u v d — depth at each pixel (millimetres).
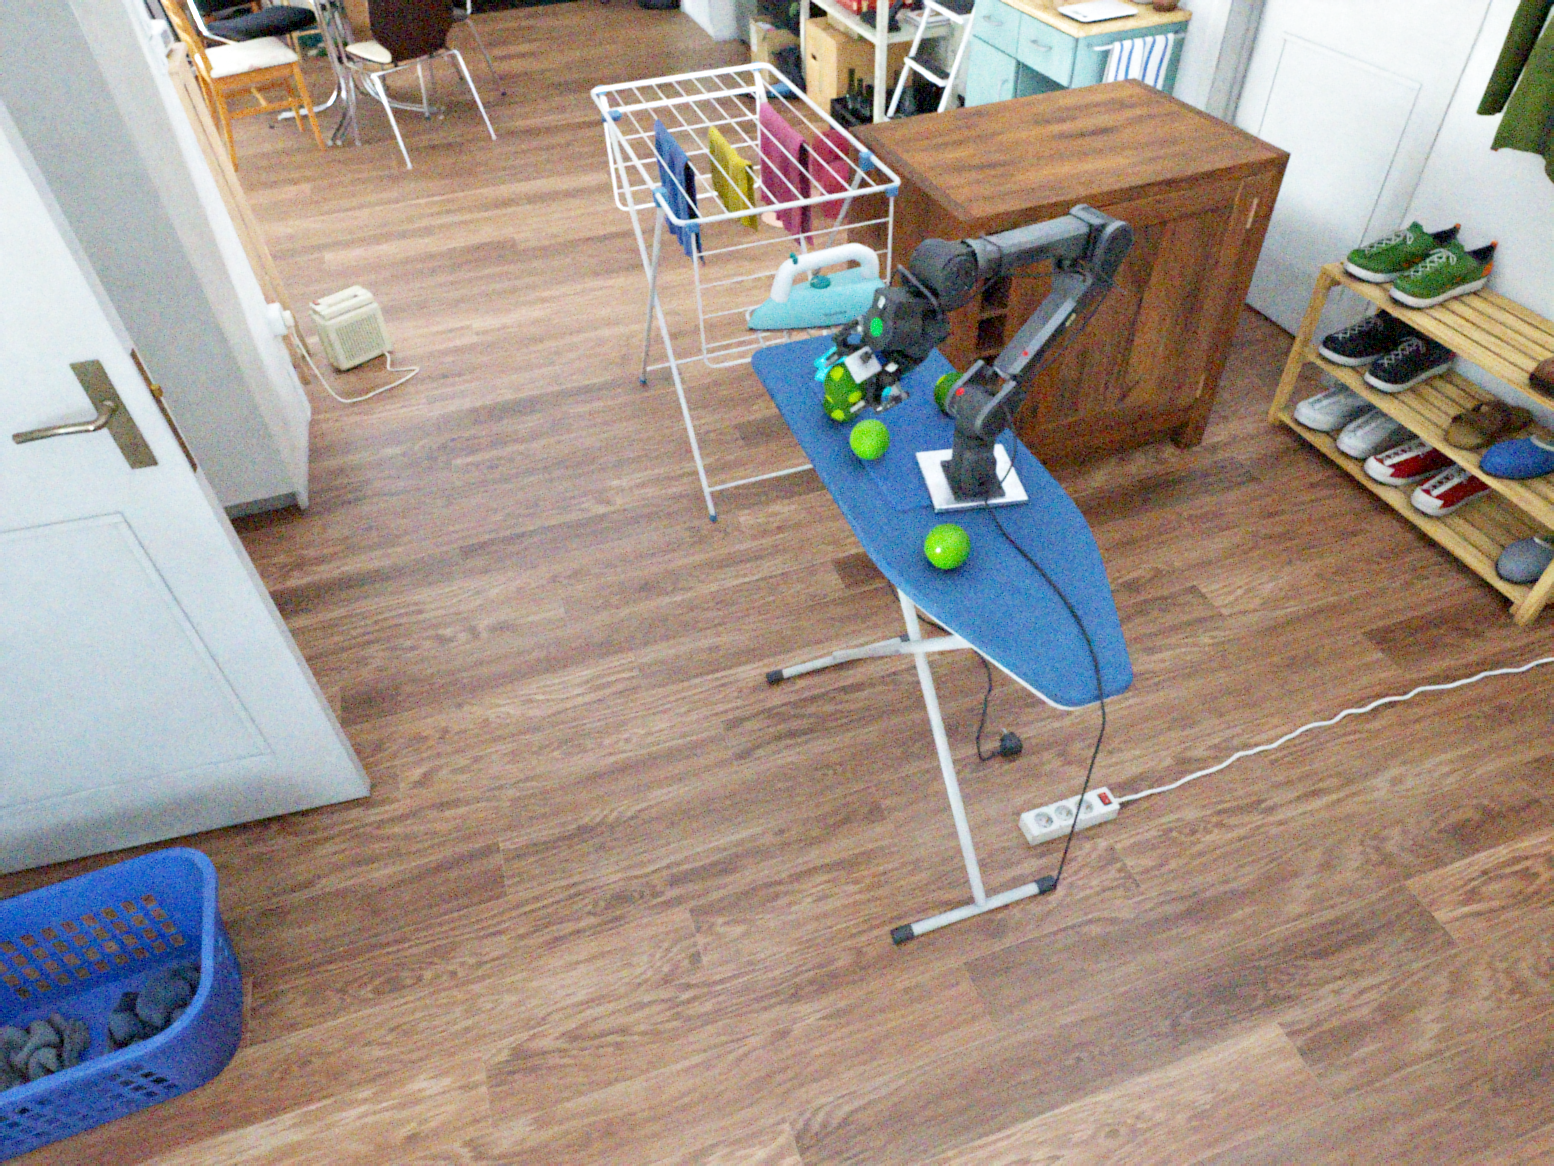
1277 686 2348
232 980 1852
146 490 1605
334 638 2599
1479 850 2019
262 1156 1703
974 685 2390
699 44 6277
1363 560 2643
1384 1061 1735
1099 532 2770
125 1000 1854
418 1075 1789
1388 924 1914
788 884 2031
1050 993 1846
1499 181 2538
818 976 1889
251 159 5152
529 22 6819
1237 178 2439
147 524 1646
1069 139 2567
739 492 2969
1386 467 2739
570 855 2101
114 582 1705
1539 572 2449
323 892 2063
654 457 3115
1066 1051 1770
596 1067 1786
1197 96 3450
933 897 1996
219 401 2686
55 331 1410
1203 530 2757
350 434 3281
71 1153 1719
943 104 4166
